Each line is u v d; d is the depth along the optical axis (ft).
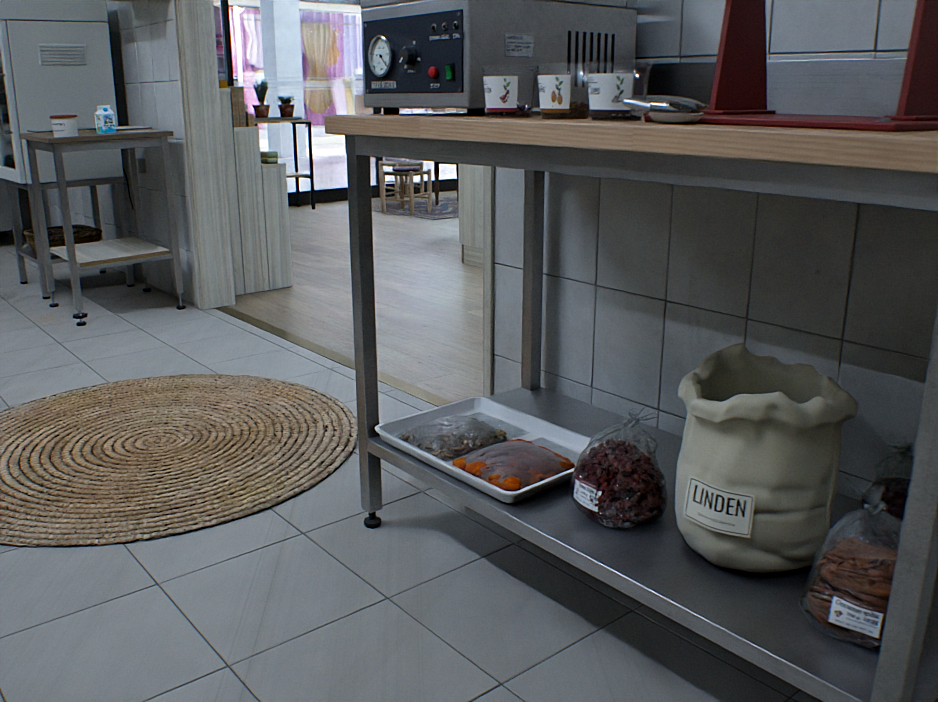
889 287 4.799
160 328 11.762
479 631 5.081
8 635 5.010
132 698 4.485
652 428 6.249
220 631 5.075
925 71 3.305
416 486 6.985
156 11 12.196
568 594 5.459
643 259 6.153
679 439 6.046
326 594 5.465
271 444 7.771
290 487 6.908
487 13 4.651
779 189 3.263
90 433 8.012
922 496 3.039
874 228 4.803
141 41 12.850
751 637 3.817
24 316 12.460
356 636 5.034
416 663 4.790
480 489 5.250
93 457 7.481
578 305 6.747
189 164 12.205
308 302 13.193
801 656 3.677
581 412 6.572
